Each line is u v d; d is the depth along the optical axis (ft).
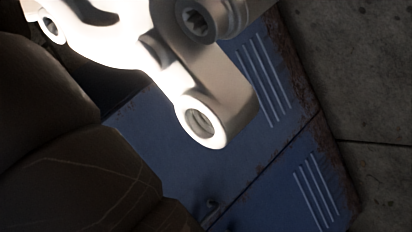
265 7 0.477
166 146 4.491
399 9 4.499
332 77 5.405
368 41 4.884
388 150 5.499
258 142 5.111
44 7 0.602
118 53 0.540
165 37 0.483
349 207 5.976
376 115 5.331
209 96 0.489
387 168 5.654
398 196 5.790
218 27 0.448
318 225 5.662
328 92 5.556
